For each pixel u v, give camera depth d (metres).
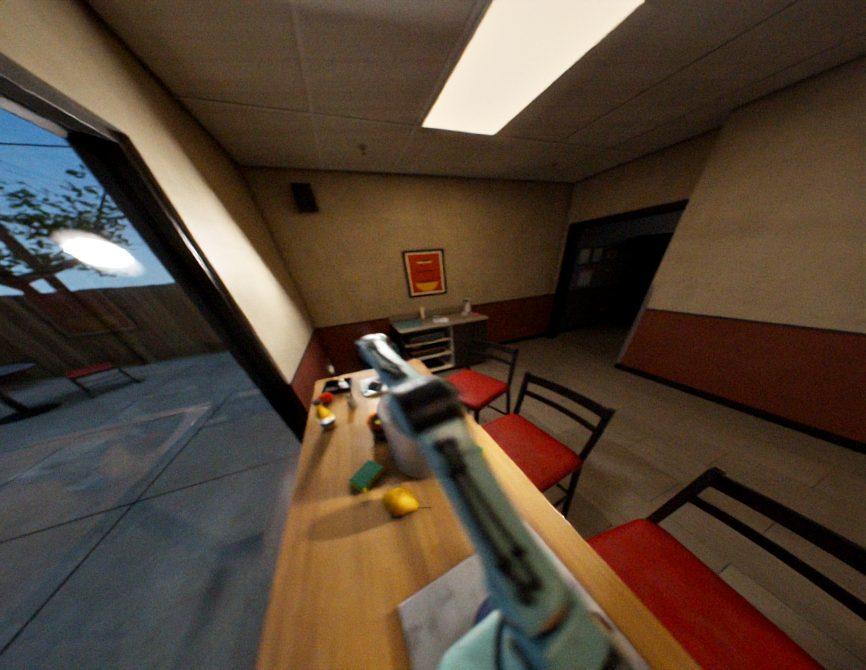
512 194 2.510
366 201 2.061
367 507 0.528
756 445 1.533
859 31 0.965
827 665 0.732
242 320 0.991
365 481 0.573
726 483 0.505
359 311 2.549
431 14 0.768
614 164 2.238
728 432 1.655
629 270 3.758
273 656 0.331
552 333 3.759
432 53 0.910
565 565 0.403
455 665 0.224
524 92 1.153
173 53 0.830
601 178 2.430
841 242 1.275
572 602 0.159
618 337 3.625
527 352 3.327
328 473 0.626
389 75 0.998
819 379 1.473
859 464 1.355
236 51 0.841
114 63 0.707
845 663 0.733
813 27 0.929
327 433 0.783
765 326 1.603
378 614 0.363
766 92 1.319
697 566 0.552
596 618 0.182
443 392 0.198
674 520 1.151
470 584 0.383
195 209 0.885
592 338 3.669
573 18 0.809
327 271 2.231
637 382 2.364
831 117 1.198
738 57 1.051
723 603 0.490
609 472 1.427
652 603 0.496
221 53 0.844
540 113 1.349
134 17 0.711
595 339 3.617
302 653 0.331
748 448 1.516
